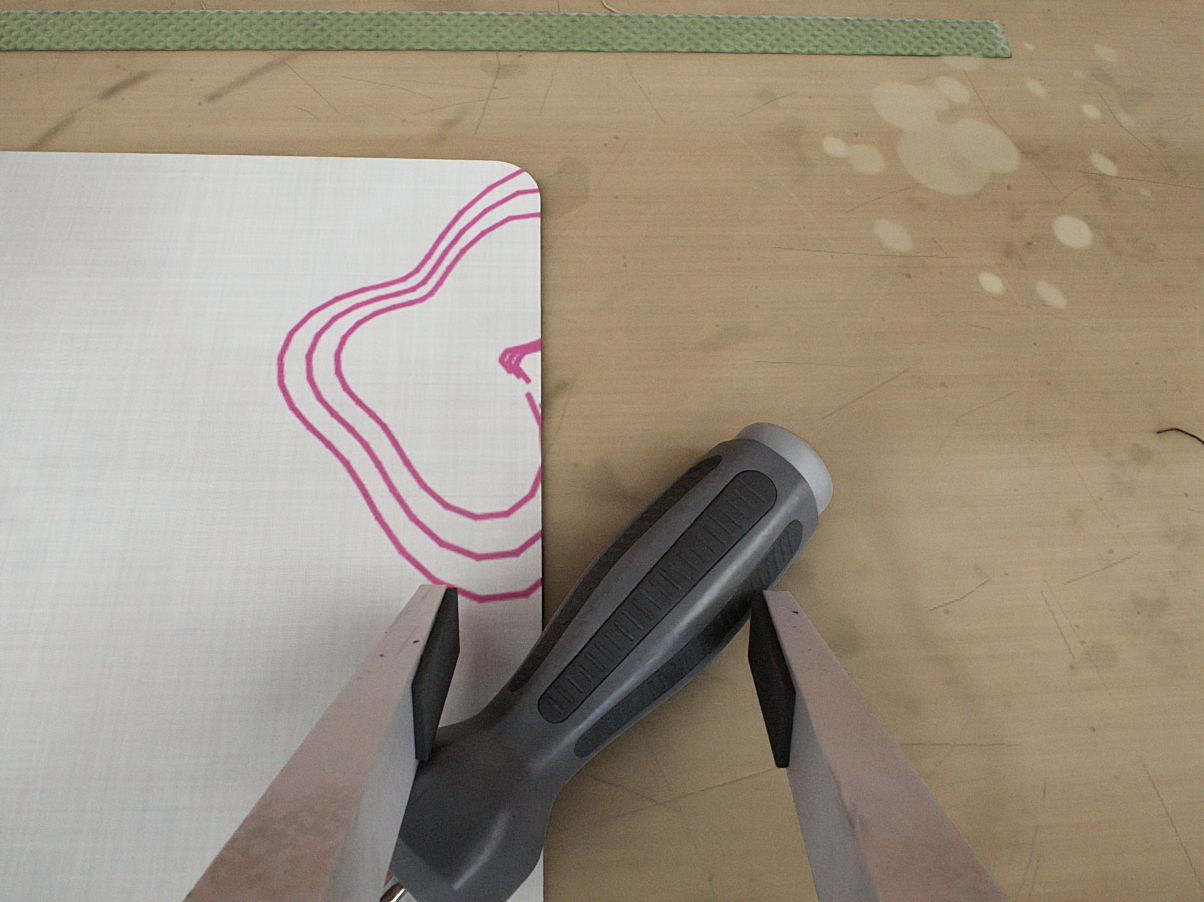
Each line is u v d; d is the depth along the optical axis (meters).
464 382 0.202
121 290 0.205
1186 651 0.190
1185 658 0.189
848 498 0.199
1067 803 0.175
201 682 0.171
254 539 0.184
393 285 0.211
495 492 0.191
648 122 0.241
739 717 0.178
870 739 0.122
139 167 0.220
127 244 0.211
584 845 0.166
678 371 0.210
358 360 0.202
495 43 0.248
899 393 0.211
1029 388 0.214
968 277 0.227
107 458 0.189
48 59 0.236
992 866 0.169
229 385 0.197
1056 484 0.204
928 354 0.216
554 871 0.164
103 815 0.160
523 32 0.250
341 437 0.194
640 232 0.225
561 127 0.238
